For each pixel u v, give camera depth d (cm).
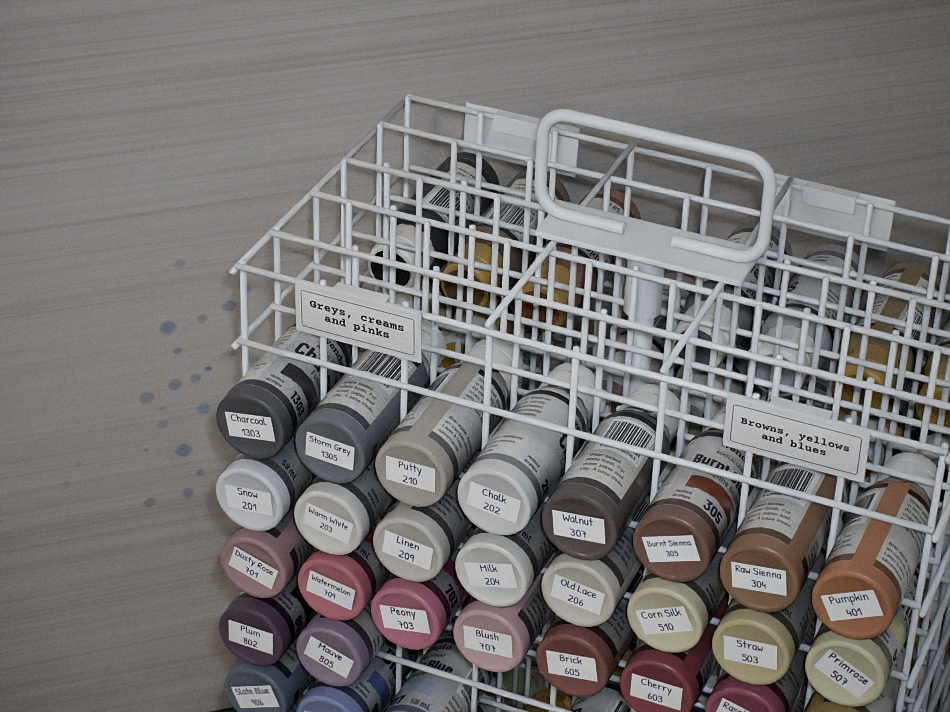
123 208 124.8
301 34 122.7
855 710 102.6
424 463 104.5
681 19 129.9
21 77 118.8
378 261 107.9
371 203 120.7
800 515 100.8
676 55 131.1
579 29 128.1
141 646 141.3
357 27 123.6
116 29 119.1
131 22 119.2
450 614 109.6
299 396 108.2
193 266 128.2
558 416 106.4
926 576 109.6
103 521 135.4
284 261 129.9
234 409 107.6
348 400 106.5
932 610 116.3
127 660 141.6
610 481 102.4
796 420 98.7
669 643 104.1
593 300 138.5
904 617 102.8
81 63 119.5
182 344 130.7
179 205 125.8
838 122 137.3
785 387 107.5
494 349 111.0
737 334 111.5
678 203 136.7
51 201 123.2
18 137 120.6
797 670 105.7
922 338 112.0
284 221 111.1
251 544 111.4
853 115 137.4
